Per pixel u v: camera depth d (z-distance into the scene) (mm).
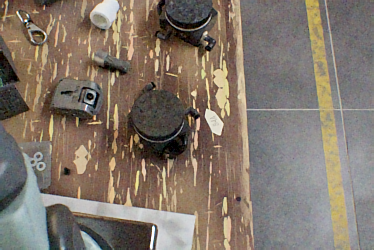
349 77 1861
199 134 917
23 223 350
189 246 819
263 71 1869
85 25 1007
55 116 929
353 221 1650
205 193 874
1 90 841
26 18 993
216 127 922
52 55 980
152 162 895
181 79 960
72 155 900
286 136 1768
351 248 1615
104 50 955
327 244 1620
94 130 919
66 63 973
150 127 850
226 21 1013
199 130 920
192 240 824
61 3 1029
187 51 985
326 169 1720
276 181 1704
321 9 1980
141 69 969
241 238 843
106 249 550
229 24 1010
